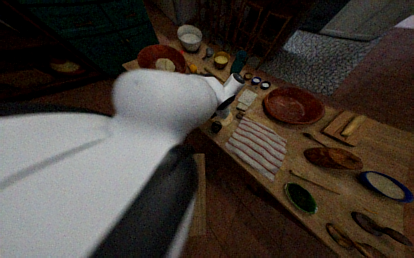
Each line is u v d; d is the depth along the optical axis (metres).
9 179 0.080
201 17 2.851
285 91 0.865
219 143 0.696
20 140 0.093
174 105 0.102
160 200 0.078
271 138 0.711
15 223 0.073
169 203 0.079
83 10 1.401
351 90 2.075
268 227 1.223
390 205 0.648
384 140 0.782
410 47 2.449
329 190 0.632
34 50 1.656
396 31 2.633
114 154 0.091
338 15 2.506
